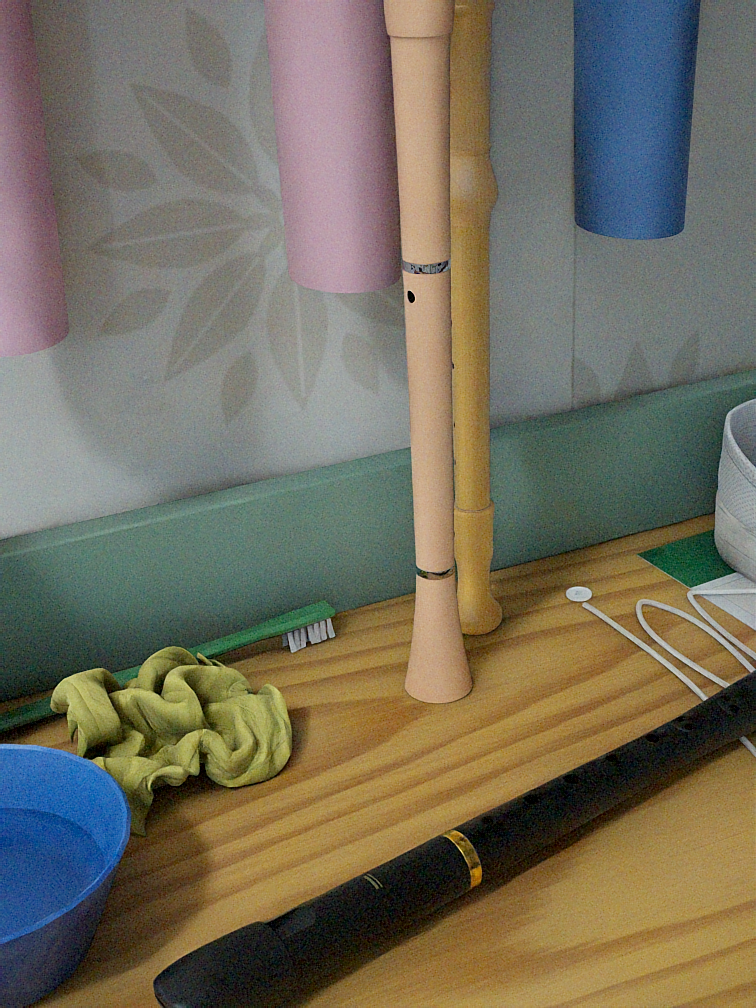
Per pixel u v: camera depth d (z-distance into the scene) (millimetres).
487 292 648
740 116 771
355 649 712
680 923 533
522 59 705
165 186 655
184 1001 474
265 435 725
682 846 571
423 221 574
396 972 517
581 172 681
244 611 718
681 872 558
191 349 691
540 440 754
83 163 636
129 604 690
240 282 688
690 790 602
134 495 708
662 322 802
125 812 526
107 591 682
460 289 644
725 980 507
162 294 674
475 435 674
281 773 624
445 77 554
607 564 778
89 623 685
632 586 755
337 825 592
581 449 767
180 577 696
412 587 756
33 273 557
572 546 790
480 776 617
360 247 609
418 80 550
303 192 607
